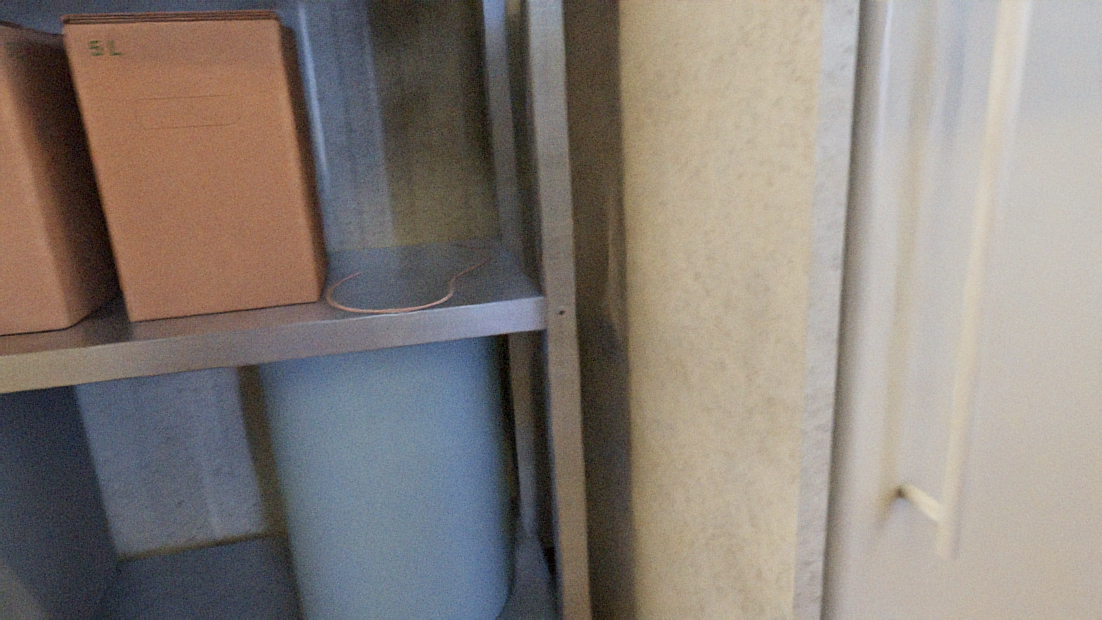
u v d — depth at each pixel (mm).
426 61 900
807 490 396
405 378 677
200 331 596
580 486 706
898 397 405
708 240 475
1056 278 406
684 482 573
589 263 802
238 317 633
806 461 390
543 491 1101
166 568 941
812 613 421
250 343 599
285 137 623
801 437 386
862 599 440
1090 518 465
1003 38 315
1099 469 455
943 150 368
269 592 882
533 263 1000
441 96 916
